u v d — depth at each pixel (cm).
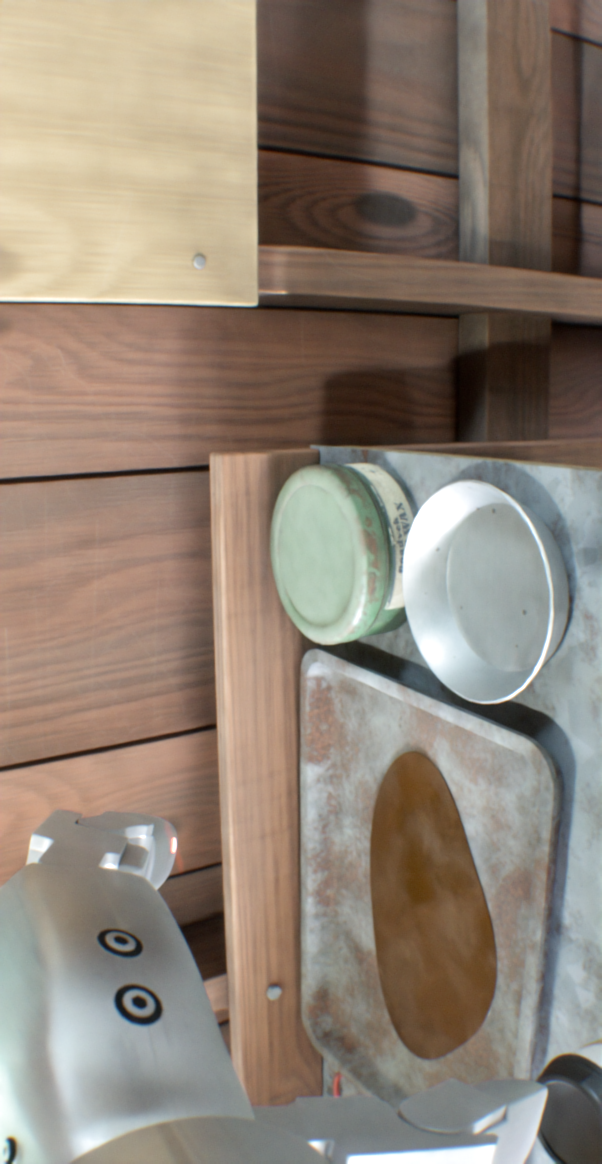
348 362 88.5
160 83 63.8
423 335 92.7
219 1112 13.6
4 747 76.5
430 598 63.2
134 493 79.1
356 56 83.3
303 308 87.0
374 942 75.9
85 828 23.6
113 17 61.0
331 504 65.2
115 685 81.0
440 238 91.9
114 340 76.1
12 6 57.3
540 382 95.7
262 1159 11.6
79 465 76.3
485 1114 18.1
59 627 77.5
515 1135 19.0
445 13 87.7
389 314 92.2
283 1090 84.4
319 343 86.5
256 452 72.1
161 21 62.9
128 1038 14.2
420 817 68.6
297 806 79.6
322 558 66.9
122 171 63.5
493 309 86.9
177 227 66.5
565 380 104.2
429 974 69.7
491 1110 18.3
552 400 103.6
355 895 77.6
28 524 74.7
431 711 62.5
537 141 90.5
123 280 65.0
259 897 79.1
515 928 61.1
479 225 89.8
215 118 66.5
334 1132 16.1
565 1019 58.3
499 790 61.1
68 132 61.0
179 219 66.4
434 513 60.8
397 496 65.2
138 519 79.7
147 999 15.0
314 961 81.2
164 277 66.6
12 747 76.9
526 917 60.0
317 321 86.0
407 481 66.4
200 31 64.6
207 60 65.3
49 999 14.5
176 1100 13.4
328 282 75.3
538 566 56.1
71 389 74.9
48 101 59.9
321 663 73.5
